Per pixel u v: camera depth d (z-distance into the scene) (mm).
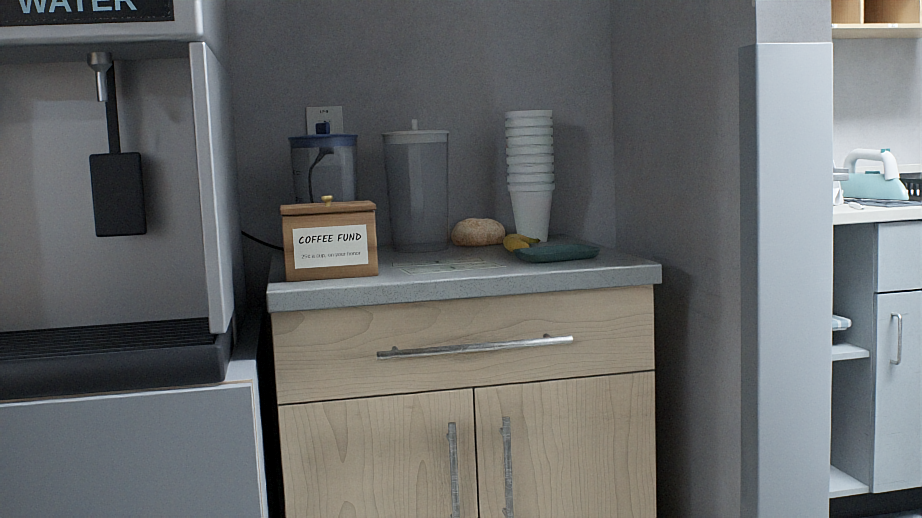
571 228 1899
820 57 1312
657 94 1655
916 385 2439
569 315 1410
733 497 1457
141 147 1348
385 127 1804
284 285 1343
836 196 2542
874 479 2447
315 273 1380
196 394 1170
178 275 1379
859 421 2494
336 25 1764
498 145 1851
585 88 1871
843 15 2595
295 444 1352
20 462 1138
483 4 1813
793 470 1380
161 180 1359
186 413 1170
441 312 1371
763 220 1323
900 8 2632
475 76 1826
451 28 1806
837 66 2819
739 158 1368
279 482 1844
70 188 1335
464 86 1824
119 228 1307
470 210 1855
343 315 1344
